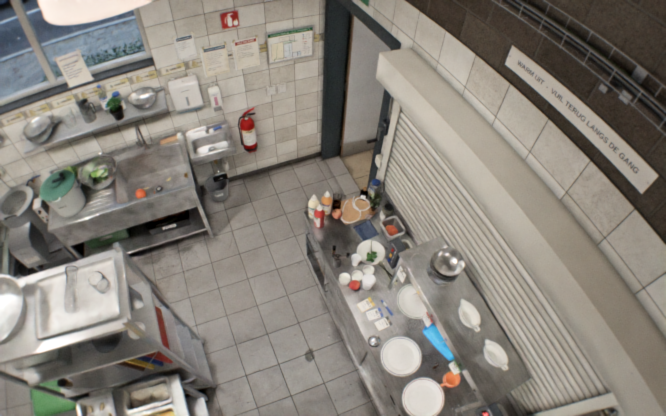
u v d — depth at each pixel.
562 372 1.578
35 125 2.670
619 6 0.924
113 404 1.930
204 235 3.850
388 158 2.771
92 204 2.961
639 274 1.121
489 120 1.715
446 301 2.010
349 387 2.951
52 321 1.471
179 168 3.610
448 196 2.201
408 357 2.270
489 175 1.527
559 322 1.540
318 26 3.212
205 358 2.916
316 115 4.070
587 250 1.277
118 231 3.413
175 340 2.242
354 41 3.340
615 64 0.946
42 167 3.051
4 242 3.102
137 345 1.830
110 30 6.859
